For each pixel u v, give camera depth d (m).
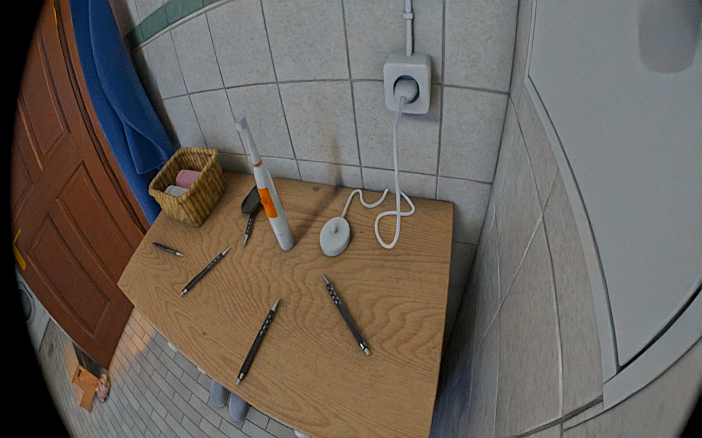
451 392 0.573
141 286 0.416
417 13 0.338
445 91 0.396
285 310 0.393
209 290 0.418
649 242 0.065
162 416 0.838
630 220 0.082
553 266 0.173
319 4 0.362
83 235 0.878
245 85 0.487
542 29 0.204
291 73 0.446
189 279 0.433
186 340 0.349
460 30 0.335
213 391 0.951
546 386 0.139
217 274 0.441
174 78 0.518
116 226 1.167
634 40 0.071
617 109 0.095
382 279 0.420
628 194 0.085
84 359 0.800
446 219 0.487
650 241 0.065
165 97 0.566
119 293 1.145
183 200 0.459
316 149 0.534
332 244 0.451
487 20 0.314
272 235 0.497
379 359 0.336
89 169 0.920
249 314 0.388
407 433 0.266
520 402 0.175
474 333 0.451
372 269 0.434
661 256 0.056
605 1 0.091
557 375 0.128
